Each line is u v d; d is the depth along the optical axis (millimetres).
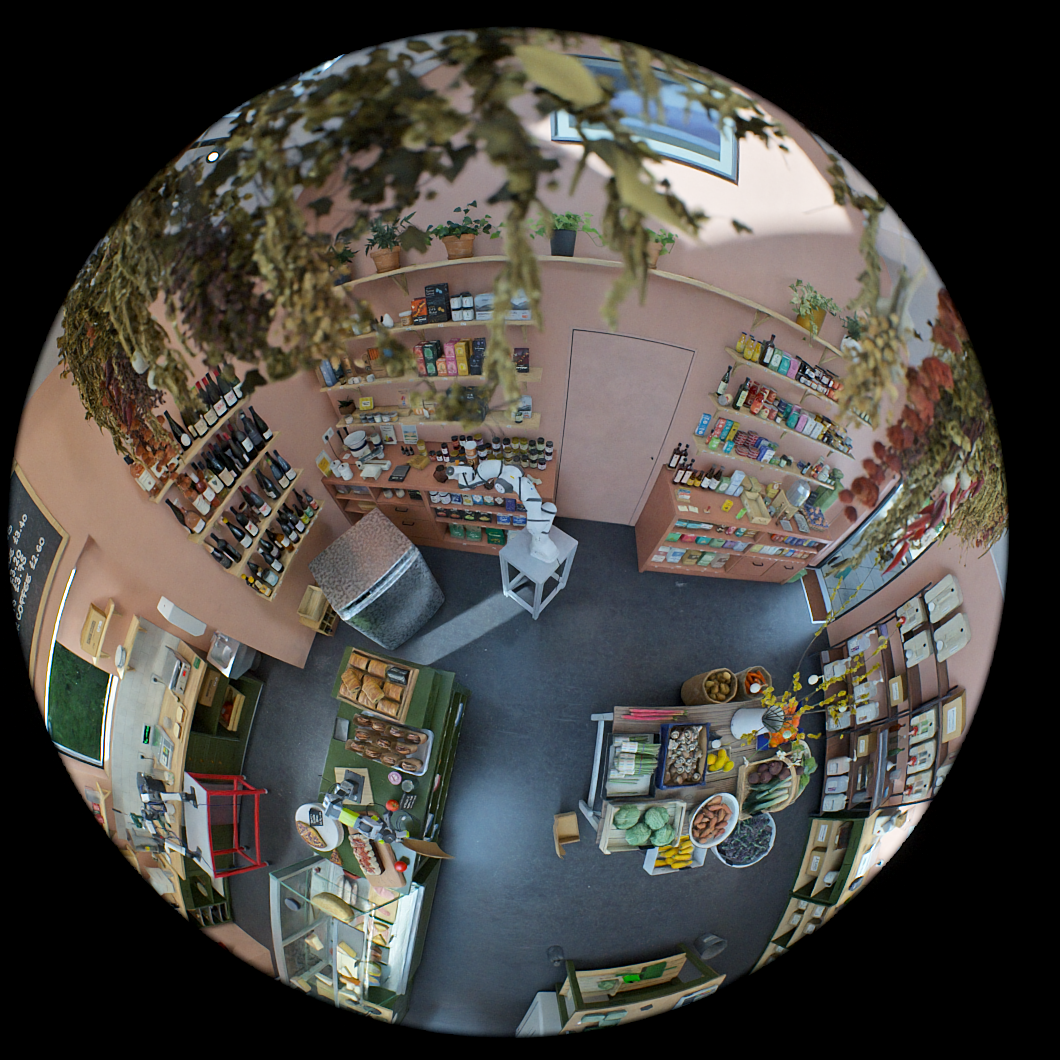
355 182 124
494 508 2471
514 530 2611
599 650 2396
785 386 1432
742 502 2095
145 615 1121
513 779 1792
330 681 2244
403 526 2876
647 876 1099
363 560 1893
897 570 2245
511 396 336
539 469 2362
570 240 1042
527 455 2324
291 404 1900
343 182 106
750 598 2525
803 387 1215
